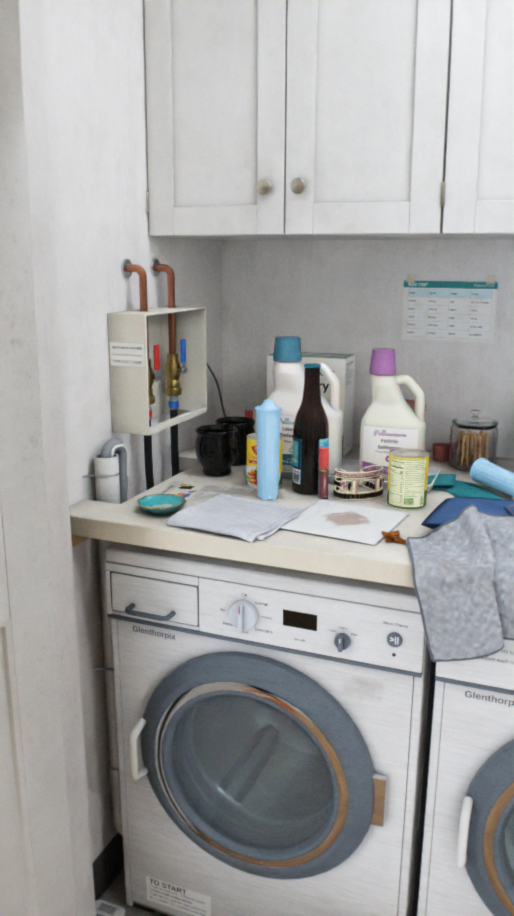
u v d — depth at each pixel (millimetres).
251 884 1537
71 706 1444
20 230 1095
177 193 1626
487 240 1768
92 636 1612
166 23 1544
